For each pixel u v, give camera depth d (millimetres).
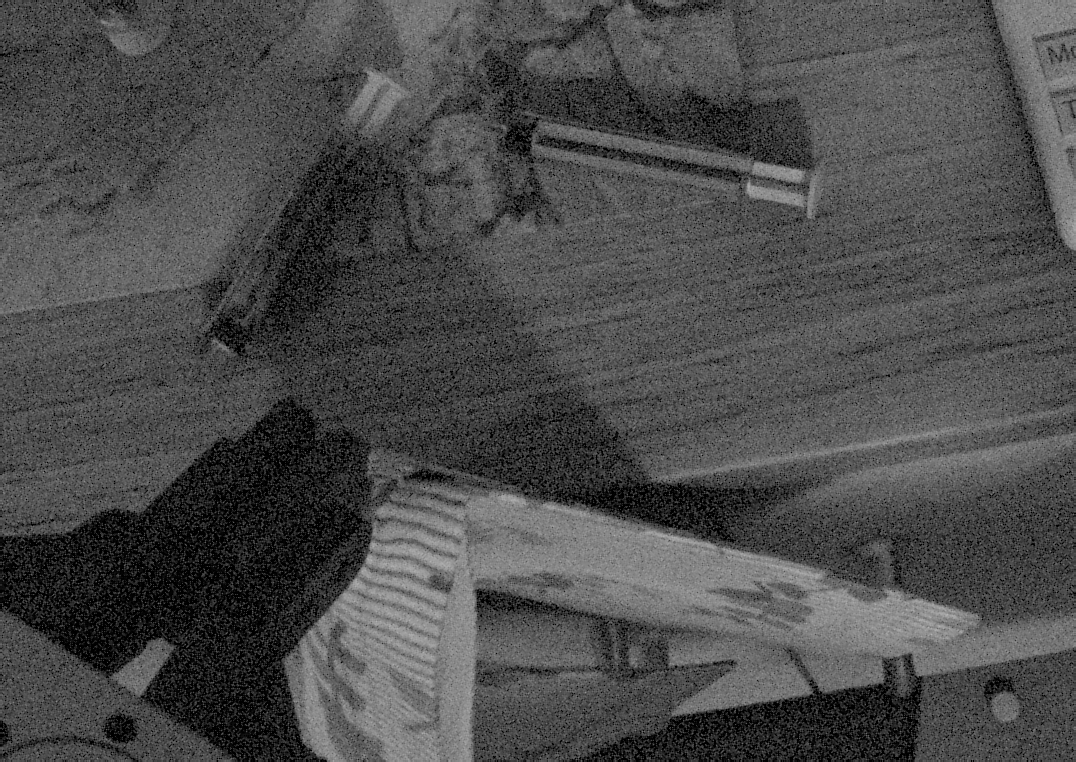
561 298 459
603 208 465
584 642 792
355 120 462
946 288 458
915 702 1184
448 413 449
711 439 445
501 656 797
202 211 466
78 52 483
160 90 479
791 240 463
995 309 455
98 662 325
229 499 334
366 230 464
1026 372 449
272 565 334
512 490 399
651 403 449
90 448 447
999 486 621
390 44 482
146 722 286
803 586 464
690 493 458
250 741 302
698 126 472
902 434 445
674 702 601
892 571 671
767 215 465
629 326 456
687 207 467
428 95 477
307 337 456
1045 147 454
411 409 449
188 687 302
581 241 464
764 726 1180
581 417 448
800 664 1022
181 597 334
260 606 322
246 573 324
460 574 377
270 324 458
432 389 451
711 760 1173
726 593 481
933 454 462
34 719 278
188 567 330
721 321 456
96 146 474
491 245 464
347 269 463
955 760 1156
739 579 464
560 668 549
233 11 487
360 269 463
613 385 451
